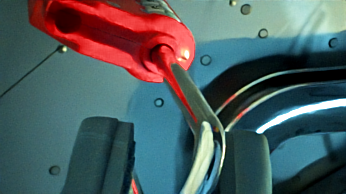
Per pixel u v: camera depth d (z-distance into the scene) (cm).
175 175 24.4
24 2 20.2
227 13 22.2
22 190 22.9
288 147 25.3
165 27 17.0
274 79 23.4
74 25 16.8
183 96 14.0
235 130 14.2
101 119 13.8
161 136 23.5
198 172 12.1
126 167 13.1
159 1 19.2
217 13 22.1
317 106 22.8
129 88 22.4
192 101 13.6
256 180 12.8
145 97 22.7
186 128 23.7
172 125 23.4
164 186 24.4
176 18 17.9
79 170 12.4
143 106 22.8
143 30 16.8
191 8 21.8
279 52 23.4
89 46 16.6
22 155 22.3
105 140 13.2
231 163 13.2
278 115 22.5
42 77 21.3
